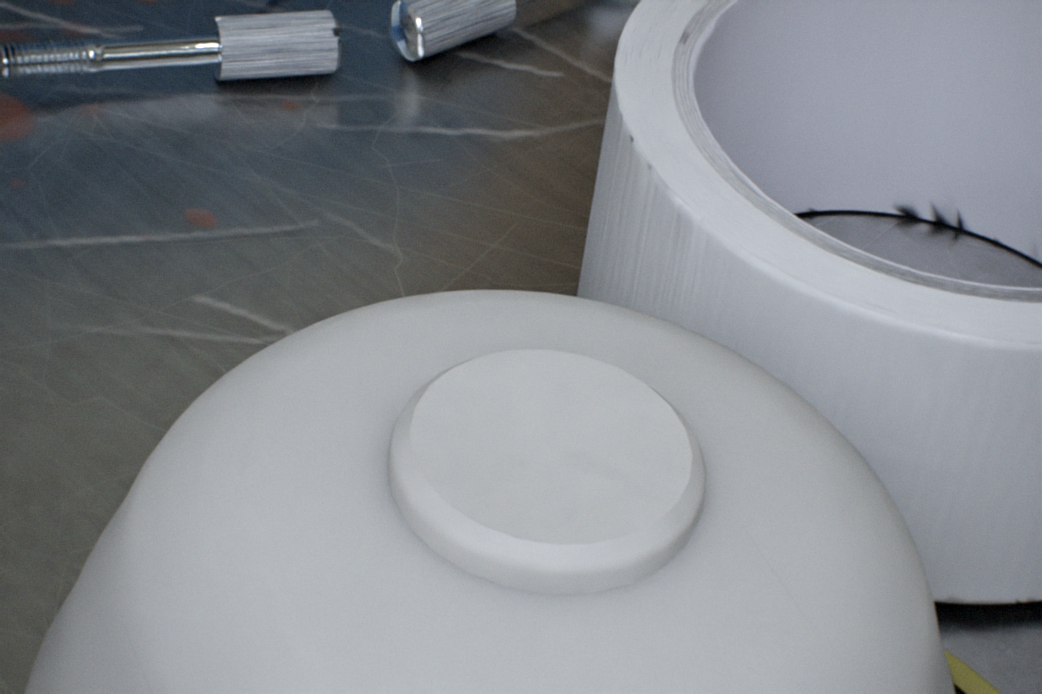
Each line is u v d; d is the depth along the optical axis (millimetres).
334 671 327
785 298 398
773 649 335
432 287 462
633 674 328
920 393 397
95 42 484
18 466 423
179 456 355
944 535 412
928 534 412
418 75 502
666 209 409
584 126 497
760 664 333
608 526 335
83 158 476
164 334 447
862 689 339
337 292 458
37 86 488
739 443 357
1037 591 421
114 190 470
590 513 336
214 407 360
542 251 471
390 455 344
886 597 349
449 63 506
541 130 495
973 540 412
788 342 401
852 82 471
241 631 332
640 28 436
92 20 503
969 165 480
